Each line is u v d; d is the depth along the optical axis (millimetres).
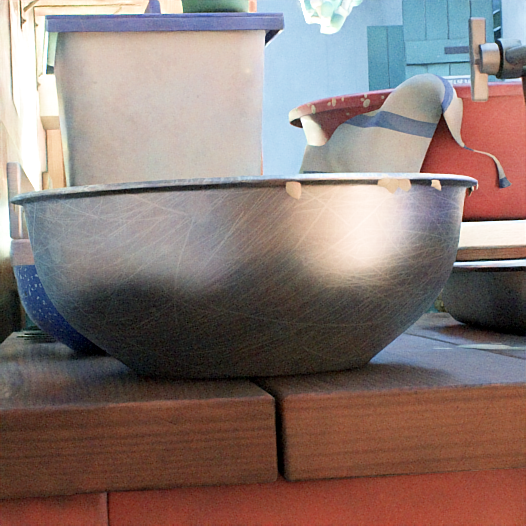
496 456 578
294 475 567
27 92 2502
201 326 614
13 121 1895
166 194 596
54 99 3259
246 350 626
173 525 601
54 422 557
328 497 609
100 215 612
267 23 1321
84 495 586
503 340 843
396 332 666
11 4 1946
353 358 659
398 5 8758
